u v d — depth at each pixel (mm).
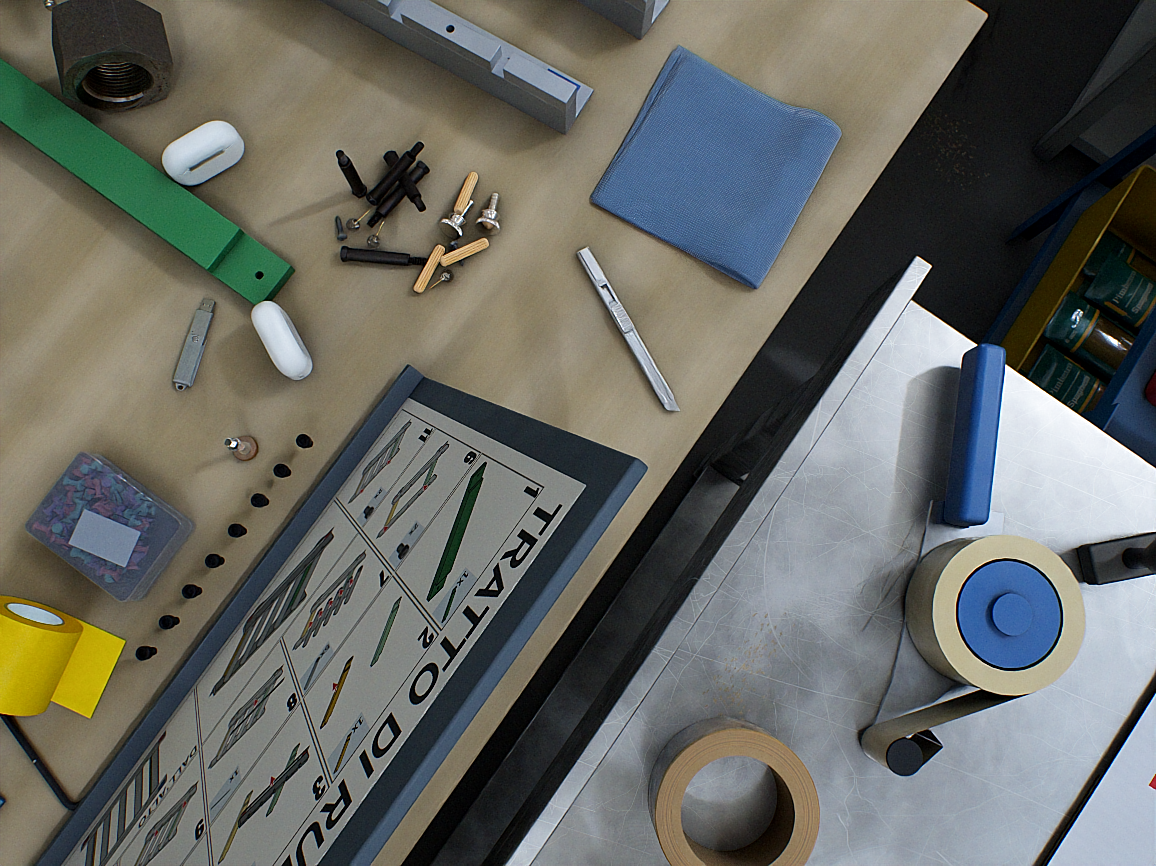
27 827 604
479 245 665
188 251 645
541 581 353
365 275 668
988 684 580
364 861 333
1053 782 624
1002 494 654
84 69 622
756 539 645
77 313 659
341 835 348
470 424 516
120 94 668
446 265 660
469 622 375
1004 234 1584
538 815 557
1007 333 1298
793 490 651
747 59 701
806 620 637
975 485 608
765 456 665
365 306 665
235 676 553
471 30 646
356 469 627
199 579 632
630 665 608
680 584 642
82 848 575
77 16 615
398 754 354
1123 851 611
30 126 657
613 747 622
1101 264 1301
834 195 686
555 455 411
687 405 659
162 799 518
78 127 658
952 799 621
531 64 643
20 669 564
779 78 700
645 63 699
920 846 616
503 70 644
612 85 695
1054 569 593
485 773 1428
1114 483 657
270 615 574
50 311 659
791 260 677
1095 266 1303
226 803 447
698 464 1510
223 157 656
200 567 634
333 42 696
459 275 670
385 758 358
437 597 411
